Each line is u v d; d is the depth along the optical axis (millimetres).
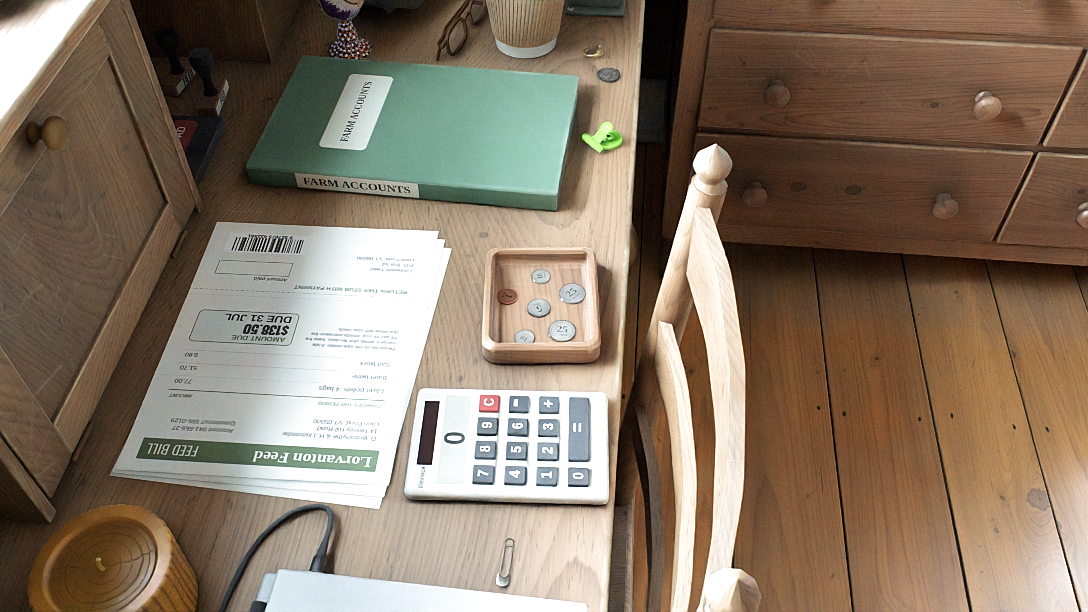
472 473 745
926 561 1518
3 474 685
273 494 751
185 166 918
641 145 2185
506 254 889
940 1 1389
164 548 654
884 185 1649
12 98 640
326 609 664
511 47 1116
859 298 1877
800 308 1863
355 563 713
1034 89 1479
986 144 1575
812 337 1816
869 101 1527
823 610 1467
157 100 857
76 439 764
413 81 1056
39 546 725
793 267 1934
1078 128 1523
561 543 721
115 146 799
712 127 1608
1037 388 1732
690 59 1516
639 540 1547
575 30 1161
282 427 789
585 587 698
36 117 681
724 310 670
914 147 1584
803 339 1813
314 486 754
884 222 1710
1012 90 1485
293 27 1172
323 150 982
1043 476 1618
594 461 751
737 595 491
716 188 733
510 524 732
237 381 820
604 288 888
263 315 868
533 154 974
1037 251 1734
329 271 902
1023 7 1345
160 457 771
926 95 1508
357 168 963
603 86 1088
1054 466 1627
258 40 1100
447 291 888
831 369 1766
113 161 797
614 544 1049
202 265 909
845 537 1549
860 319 1842
